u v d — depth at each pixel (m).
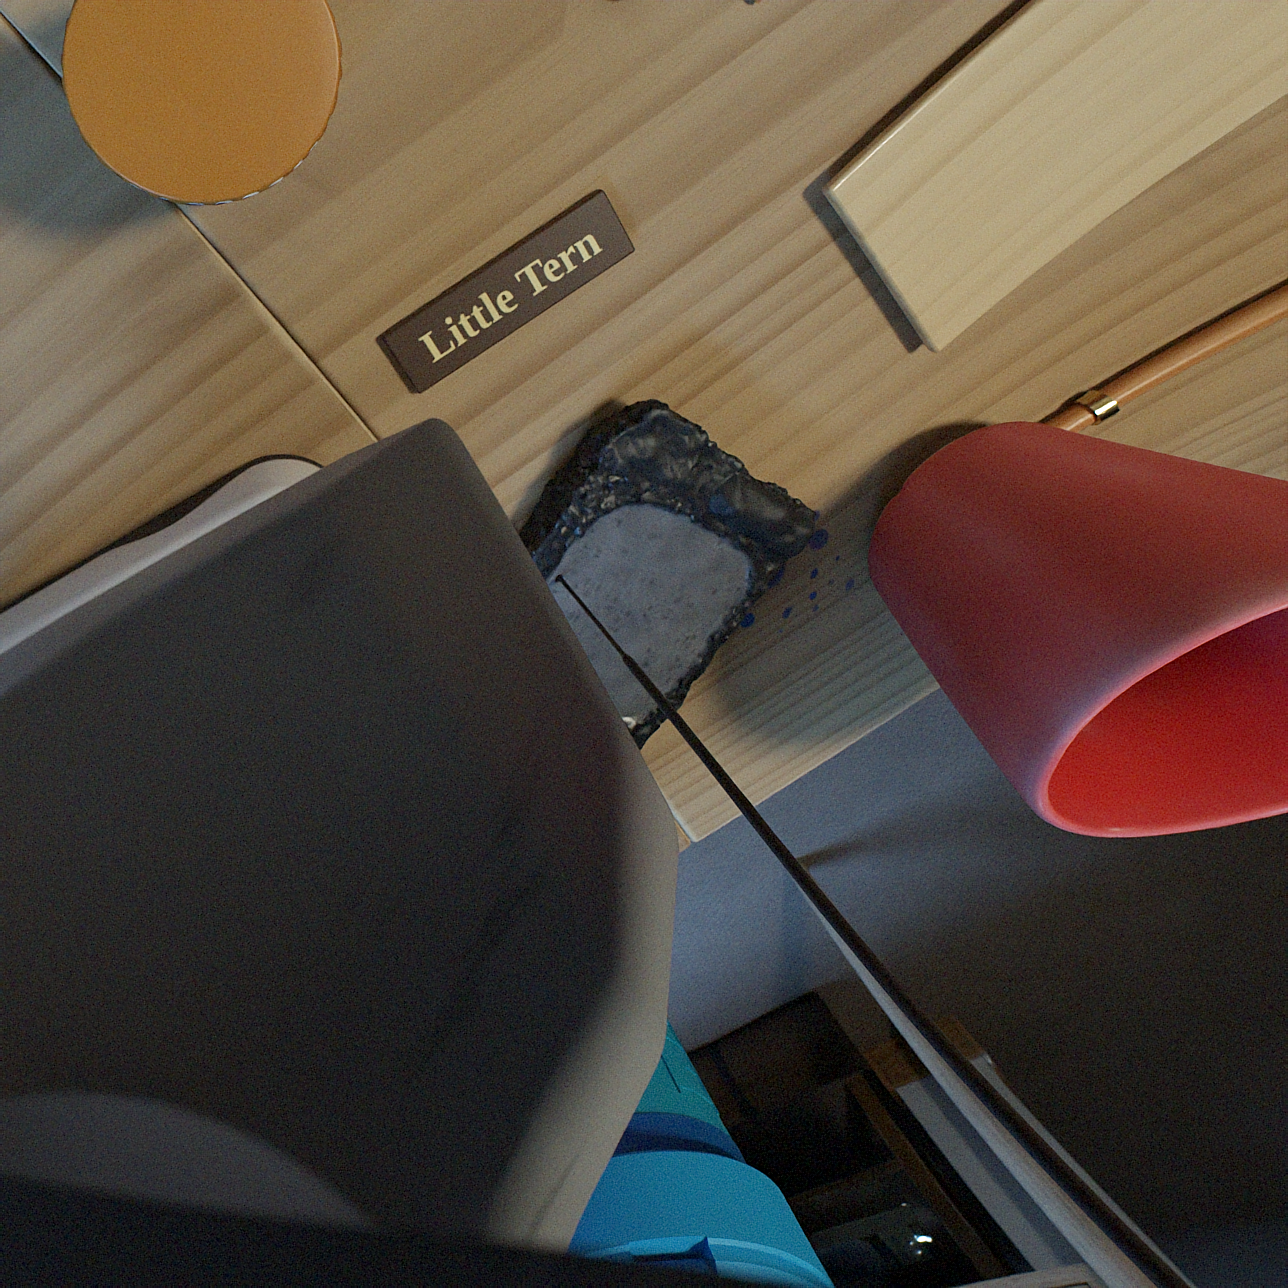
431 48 0.236
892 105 0.233
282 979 0.063
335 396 0.280
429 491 0.080
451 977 0.071
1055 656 0.204
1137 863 1.500
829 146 0.239
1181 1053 1.709
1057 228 0.237
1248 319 0.247
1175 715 0.241
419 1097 0.068
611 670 0.297
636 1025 0.081
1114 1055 1.725
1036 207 0.235
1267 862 1.483
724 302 0.261
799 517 0.268
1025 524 0.223
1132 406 0.266
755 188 0.246
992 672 0.222
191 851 0.061
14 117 0.249
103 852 0.058
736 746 0.329
